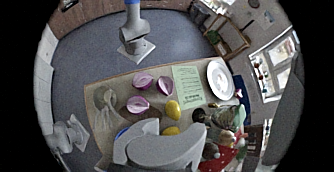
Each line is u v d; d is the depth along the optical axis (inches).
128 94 11.70
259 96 41.00
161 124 11.73
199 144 2.44
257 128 12.26
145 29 9.94
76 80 29.35
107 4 36.15
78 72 30.90
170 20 64.79
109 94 10.64
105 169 4.07
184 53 55.23
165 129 10.52
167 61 49.43
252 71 45.07
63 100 21.65
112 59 40.26
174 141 2.58
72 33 32.35
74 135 4.90
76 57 31.88
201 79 16.22
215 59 19.73
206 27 75.93
